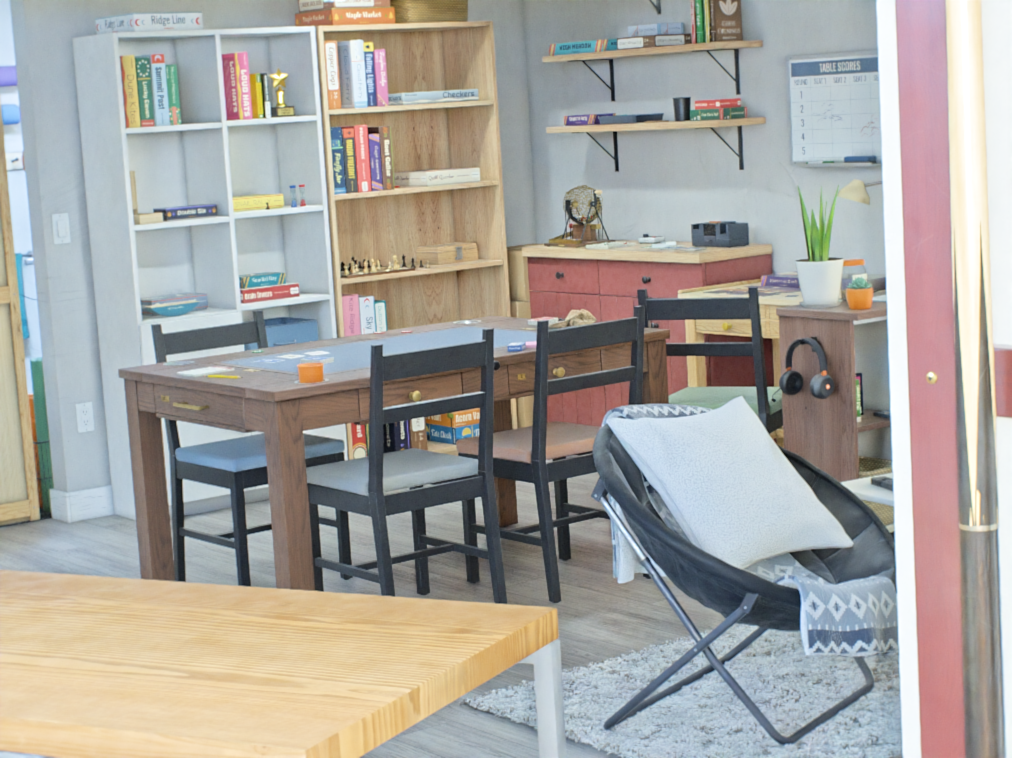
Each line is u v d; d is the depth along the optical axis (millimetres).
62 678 2028
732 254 7896
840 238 7757
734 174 8166
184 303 7781
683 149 8382
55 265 7780
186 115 7994
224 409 5927
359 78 8156
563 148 8992
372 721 1852
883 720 4806
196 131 7948
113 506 7984
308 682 1961
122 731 1845
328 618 2203
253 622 2205
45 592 2408
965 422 1237
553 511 7542
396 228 8719
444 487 5935
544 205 9150
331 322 8157
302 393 5719
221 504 7972
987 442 1236
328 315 8168
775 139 7960
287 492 5725
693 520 4794
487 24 8513
